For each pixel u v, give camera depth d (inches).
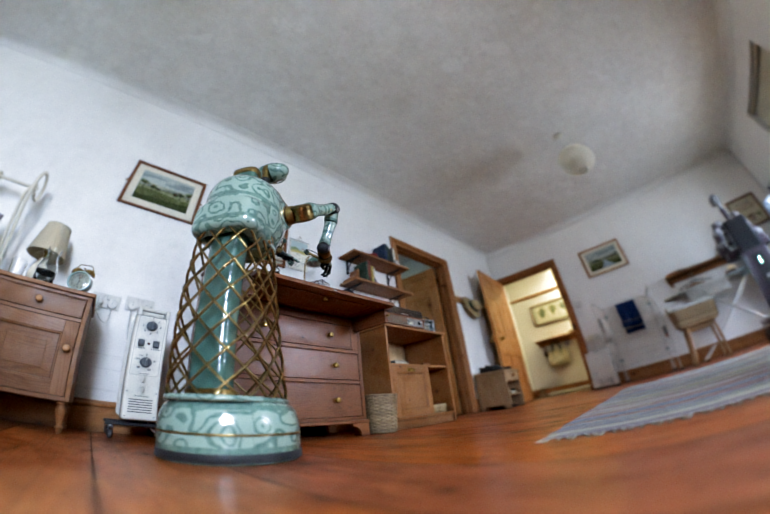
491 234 177.48
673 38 66.65
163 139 78.35
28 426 28.96
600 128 106.50
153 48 65.94
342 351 66.91
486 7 65.87
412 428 70.16
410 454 29.29
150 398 40.02
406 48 77.79
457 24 70.95
